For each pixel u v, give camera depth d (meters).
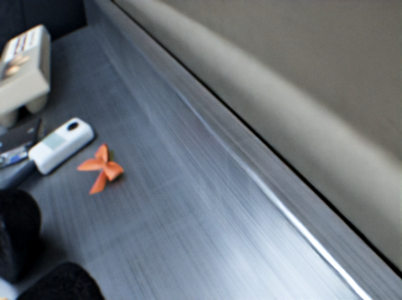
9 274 0.297
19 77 0.438
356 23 0.183
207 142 0.287
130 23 0.429
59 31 0.756
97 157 0.413
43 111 0.496
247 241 0.306
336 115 0.233
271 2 0.230
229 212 0.313
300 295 0.261
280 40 0.243
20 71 0.448
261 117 0.314
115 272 0.324
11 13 0.632
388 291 0.196
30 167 0.391
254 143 0.263
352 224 0.273
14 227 0.281
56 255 0.333
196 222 0.359
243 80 0.312
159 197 0.378
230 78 0.330
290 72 0.251
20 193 0.308
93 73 0.558
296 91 0.256
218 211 0.340
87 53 0.618
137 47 0.375
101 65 0.575
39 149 0.403
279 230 0.242
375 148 0.218
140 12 0.492
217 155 0.280
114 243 0.343
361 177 0.241
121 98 0.498
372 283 0.199
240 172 0.255
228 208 0.311
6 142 0.421
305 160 0.287
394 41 0.170
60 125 0.467
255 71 0.289
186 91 0.307
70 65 0.592
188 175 0.380
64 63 0.602
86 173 0.403
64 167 0.411
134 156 0.418
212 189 0.327
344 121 0.229
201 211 0.367
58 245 0.340
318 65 0.224
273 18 0.237
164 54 0.356
